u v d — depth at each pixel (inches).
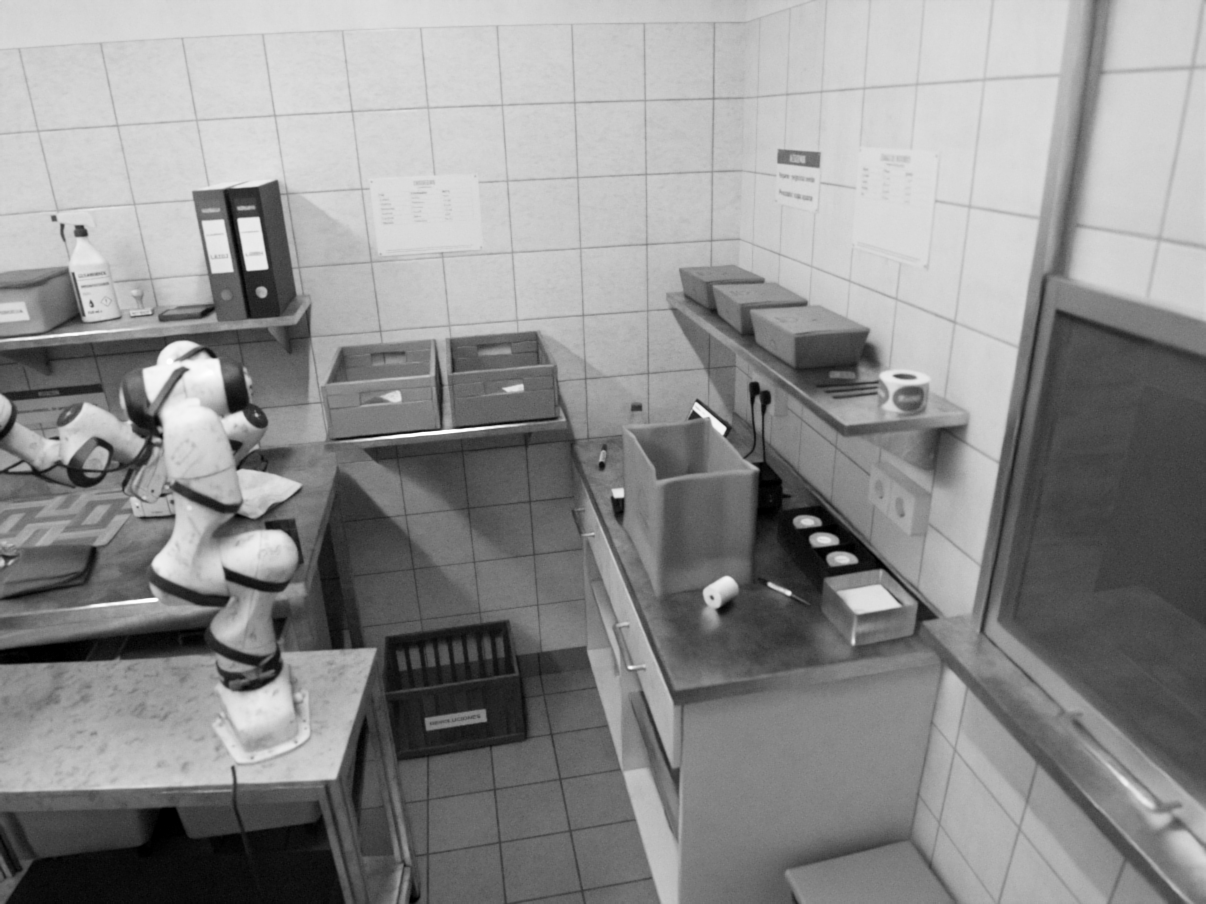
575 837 86.99
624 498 77.87
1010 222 48.34
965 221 52.70
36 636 69.11
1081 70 40.44
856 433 53.34
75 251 76.85
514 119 85.37
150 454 72.61
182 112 79.16
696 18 84.80
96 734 59.64
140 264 83.76
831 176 70.62
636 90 86.50
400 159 84.77
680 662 59.00
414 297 90.50
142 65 76.90
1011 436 47.81
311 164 83.31
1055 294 43.27
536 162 87.45
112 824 79.71
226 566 55.03
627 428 75.26
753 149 87.70
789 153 78.42
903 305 61.40
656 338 97.65
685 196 91.82
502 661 111.22
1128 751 40.90
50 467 64.75
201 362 55.32
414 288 90.13
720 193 92.42
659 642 61.36
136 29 75.63
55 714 61.80
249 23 77.34
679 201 91.91
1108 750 42.33
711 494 65.22
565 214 90.13
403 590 104.22
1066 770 41.48
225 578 54.99
